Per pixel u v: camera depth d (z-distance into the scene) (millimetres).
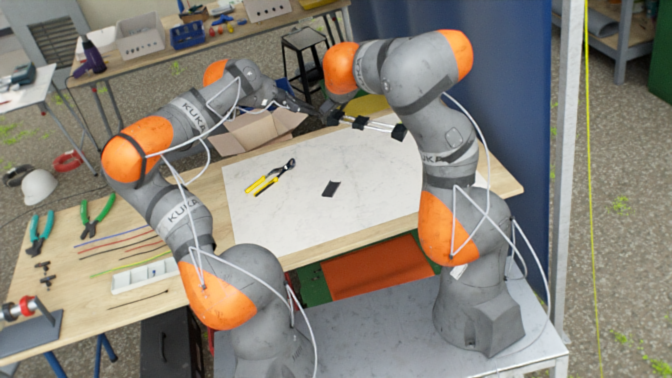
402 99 1230
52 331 1837
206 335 2751
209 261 1381
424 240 1402
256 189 2237
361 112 3318
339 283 2541
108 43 3772
